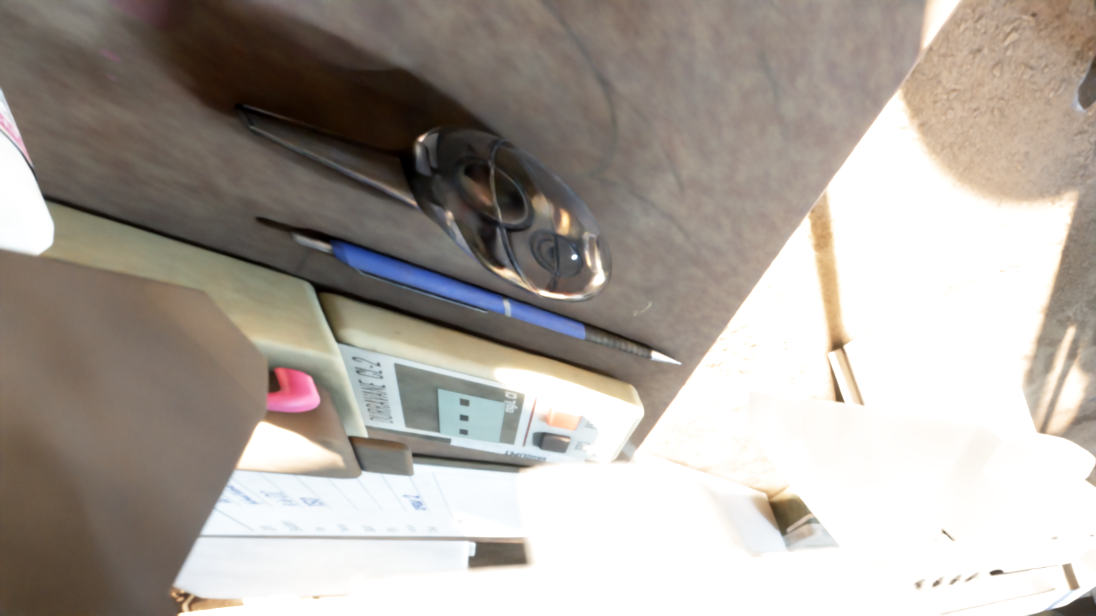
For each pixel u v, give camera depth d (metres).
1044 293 1.023
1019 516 0.053
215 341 0.050
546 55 0.120
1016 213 0.788
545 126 0.135
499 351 0.208
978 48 0.539
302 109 0.120
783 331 0.971
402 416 0.218
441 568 0.594
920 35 0.132
